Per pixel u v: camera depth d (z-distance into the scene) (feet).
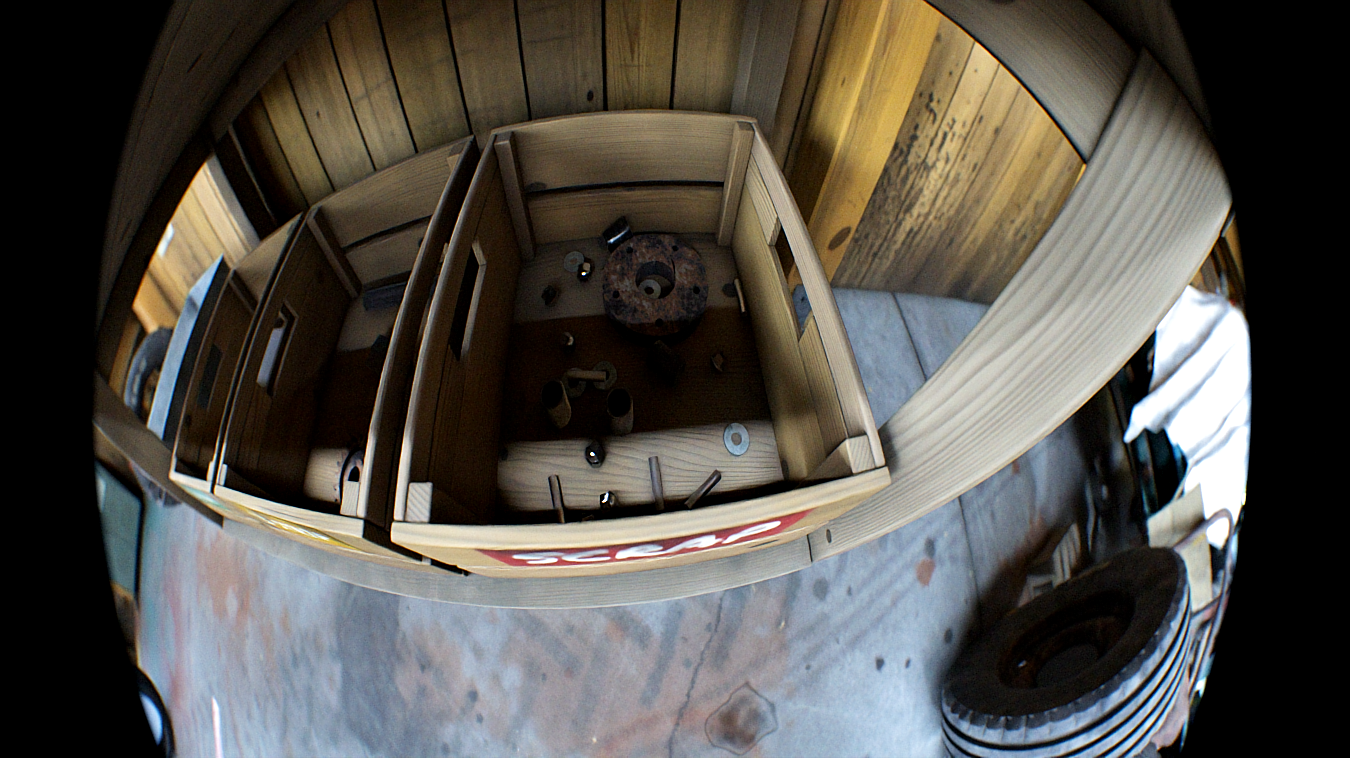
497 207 1.267
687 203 1.670
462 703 1.649
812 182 2.066
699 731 1.789
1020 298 0.374
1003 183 2.189
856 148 1.709
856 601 2.178
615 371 1.438
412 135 1.596
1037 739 0.526
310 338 1.114
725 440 1.359
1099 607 0.779
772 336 1.361
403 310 0.797
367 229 1.285
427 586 1.037
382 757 1.269
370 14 0.884
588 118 1.254
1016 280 0.379
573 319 1.537
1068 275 0.257
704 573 1.197
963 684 1.414
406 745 1.388
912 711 1.782
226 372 0.849
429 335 0.772
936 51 1.434
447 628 1.843
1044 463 2.823
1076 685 0.469
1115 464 3.053
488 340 1.200
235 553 1.310
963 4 0.339
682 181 2.092
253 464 0.654
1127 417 1.699
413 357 0.849
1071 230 0.235
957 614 2.094
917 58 1.198
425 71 1.322
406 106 1.423
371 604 1.755
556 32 1.437
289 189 1.287
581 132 1.296
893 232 2.837
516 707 1.720
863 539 0.918
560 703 1.781
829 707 1.856
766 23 1.297
